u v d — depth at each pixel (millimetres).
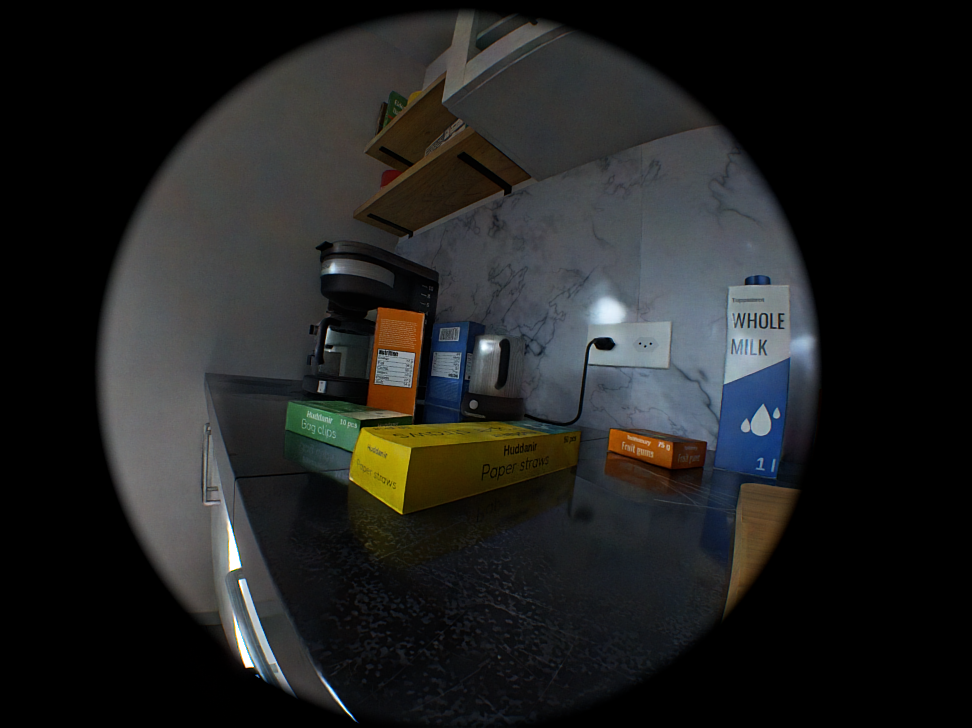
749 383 318
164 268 804
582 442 445
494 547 136
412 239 1215
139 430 782
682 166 528
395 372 395
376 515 155
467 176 844
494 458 209
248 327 978
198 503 895
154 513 804
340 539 127
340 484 189
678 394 518
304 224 1069
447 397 719
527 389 755
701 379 493
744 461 315
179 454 859
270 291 1015
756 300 318
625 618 92
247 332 977
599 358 623
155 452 813
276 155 979
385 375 394
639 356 566
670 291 540
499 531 152
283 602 86
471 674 69
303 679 71
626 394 586
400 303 748
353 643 75
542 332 739
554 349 711
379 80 1195
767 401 304
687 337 515
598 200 657
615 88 465
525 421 331
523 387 764
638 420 565
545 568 122
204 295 885
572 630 87
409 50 1241
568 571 121
